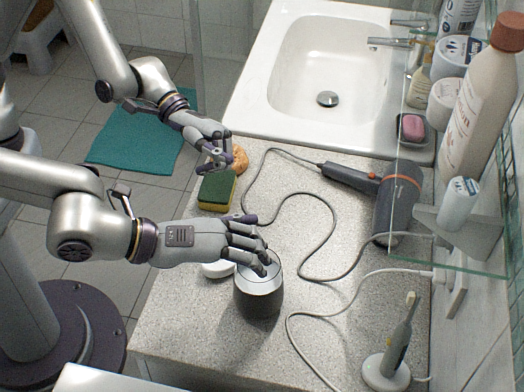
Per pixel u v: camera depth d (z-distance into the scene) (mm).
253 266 803
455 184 588
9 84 2787
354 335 952
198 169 1010
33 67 2815
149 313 974
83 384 897
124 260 2083
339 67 1663
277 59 1498
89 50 980
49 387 1652
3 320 1479
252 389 934
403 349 807
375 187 1127
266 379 897
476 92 571
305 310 983
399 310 986
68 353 1682
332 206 1141
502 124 583
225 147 1001
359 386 892
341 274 1035
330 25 1647
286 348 933
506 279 589
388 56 1545
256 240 819
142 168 2393
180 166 2419
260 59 1472
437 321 918
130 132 2552
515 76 553
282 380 896
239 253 789
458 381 725
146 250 745
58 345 1699
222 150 988
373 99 1547
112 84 984
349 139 1267
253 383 910
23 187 722
